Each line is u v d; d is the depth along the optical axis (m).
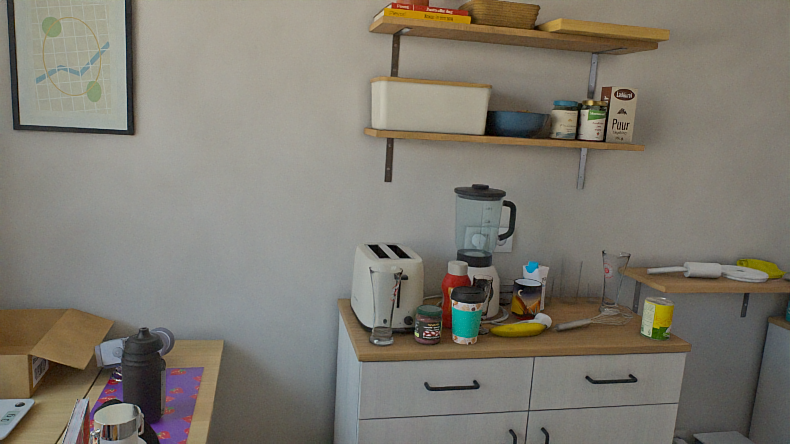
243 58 1.654
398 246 1.718
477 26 1.575
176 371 1.530
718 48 1.959
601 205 1.974
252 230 1.746
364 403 1.450
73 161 1.611
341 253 1.816
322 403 1.893
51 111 1.567
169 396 1.398
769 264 2.129
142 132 1.634
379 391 1.452
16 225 1.610
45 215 1.620
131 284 1.702
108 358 1.465
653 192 2.007
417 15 1.557
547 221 1.943
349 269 1.831
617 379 1.559
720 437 2.156
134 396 1.240
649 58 1.914
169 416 1.309
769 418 2.183
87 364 1.541
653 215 2.023
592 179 1.950
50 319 1.629
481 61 1.799
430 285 1.897
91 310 1.692
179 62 1.621
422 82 1.584
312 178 1.756
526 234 1.936
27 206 1.607
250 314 1.791
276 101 1.694
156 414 1.267
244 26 1.639
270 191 1.737
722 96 1.995
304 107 1.713
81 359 1.400
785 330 2.125
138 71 1.604
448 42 1.767
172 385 1.453
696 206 2.053
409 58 1.751
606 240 2.003
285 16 1.657
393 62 1.740
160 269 1.711
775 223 2.136
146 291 1.714
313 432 1.905
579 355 1.556
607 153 1.944
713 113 2.000
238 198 1.721
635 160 1.970
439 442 1.514
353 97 1.738
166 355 1.627
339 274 1.827
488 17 1.603
